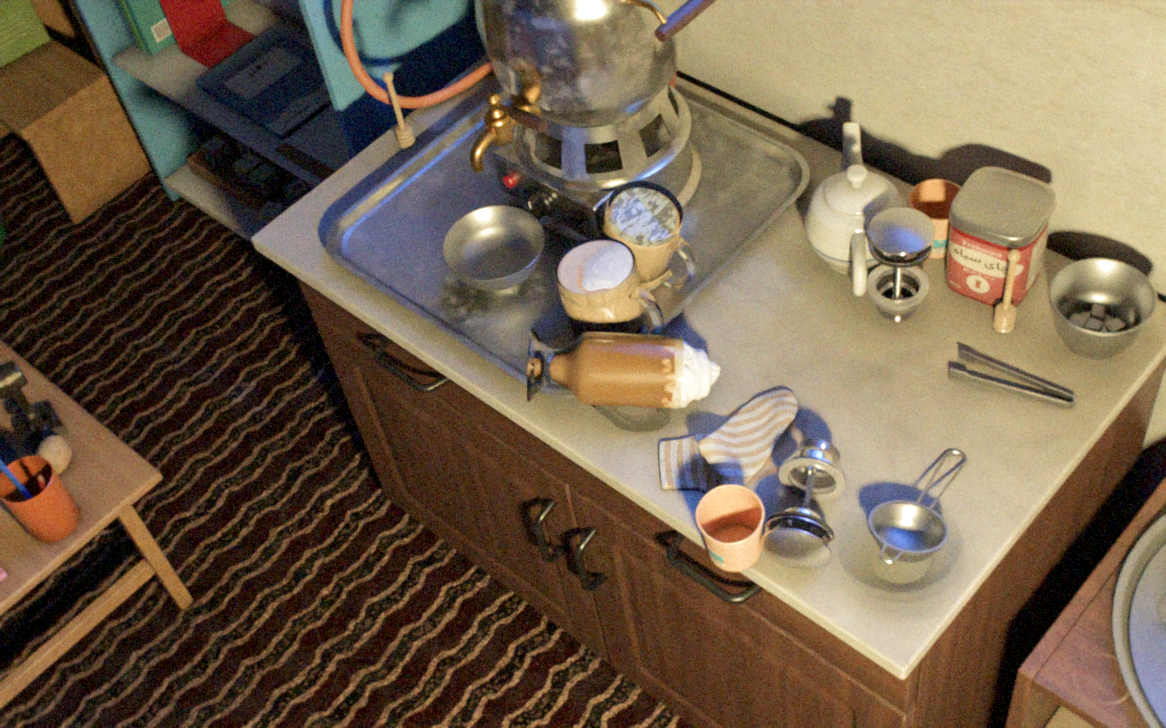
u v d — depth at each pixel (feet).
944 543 4.185
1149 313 4.559
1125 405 4.801
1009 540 4.322
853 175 4.807
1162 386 5.182
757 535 4.250
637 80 4.761
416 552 6.995
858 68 5.193
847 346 4.857
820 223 4.896
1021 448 4.515
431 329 5.141
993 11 4.594
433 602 6.806
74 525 6.085
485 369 4.993
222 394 7.791
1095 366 4.677
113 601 6.559
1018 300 4.846
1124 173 4.658
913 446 4.570
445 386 5.442
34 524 5.952
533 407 4.861
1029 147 4.870
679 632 5.438
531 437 5.177
